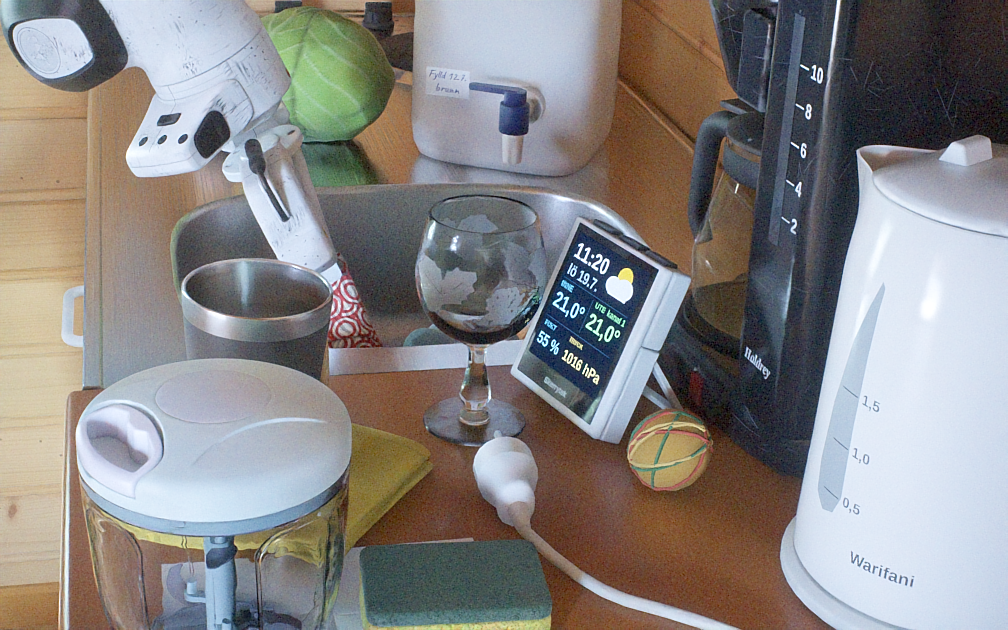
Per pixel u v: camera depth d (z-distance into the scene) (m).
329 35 1.465
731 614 0.849
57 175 2.033
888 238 0.769
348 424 0.748
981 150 0.794
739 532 0.926
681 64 1.624
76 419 1.007
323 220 1.114
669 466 0.934
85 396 1.036
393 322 1.479
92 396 1.037
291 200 1.051
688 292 1.148
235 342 0.840
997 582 0.793
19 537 2.234
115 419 0.736
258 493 0.693
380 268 1.460
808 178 0.886
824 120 0.868
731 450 1.016
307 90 1.450
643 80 1.746
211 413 0.720
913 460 0.780
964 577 0.791
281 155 1.079
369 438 0.968
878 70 0.860
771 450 0.976
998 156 0.804
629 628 0.833
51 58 1.074
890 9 0.847
